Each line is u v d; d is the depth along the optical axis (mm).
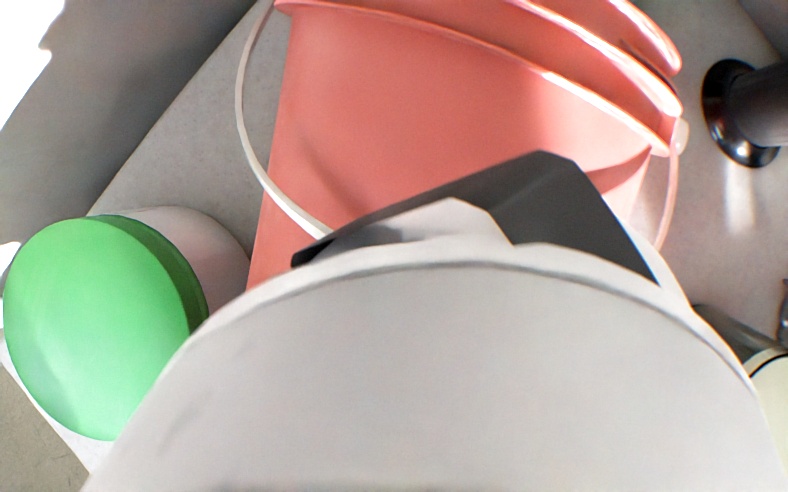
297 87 195
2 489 2014
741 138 171
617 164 141
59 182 432
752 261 198
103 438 346
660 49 117
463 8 130
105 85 359
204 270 320
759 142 156
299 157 201
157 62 374
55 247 320
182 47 376
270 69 323
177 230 328
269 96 330
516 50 128
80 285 320
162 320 302
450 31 130
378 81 160
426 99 151
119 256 302
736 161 185
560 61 124
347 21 161
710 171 200
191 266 311
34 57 287
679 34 180
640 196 233
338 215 190
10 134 336
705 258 219
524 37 125
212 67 340
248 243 371
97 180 473
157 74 388
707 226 212
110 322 318
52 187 431
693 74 185
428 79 148
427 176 162
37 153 376
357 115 171
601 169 141
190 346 51
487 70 136
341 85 172
